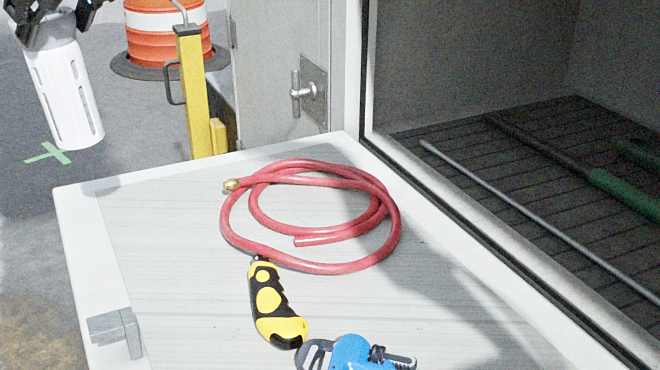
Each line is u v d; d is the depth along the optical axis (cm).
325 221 90.1
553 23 131.0
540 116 125.8
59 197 96.6
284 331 67.2
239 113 181.9
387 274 79.6
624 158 109.2
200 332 70.8
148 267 81.1
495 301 75.1
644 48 119.8
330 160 106.4
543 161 109.3
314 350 65.6
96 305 75.1
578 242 85.7
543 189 101.1
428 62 122.0
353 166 104.5
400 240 86.0
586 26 131.5
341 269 78.4
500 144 115.1
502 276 79.5
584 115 126.1
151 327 71.5
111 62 448.7
